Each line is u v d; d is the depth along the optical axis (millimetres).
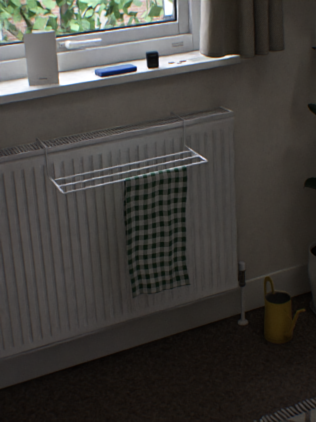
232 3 2535
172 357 2707
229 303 2929
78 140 2401
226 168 2632
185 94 2640
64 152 2366
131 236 2331
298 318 2895
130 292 2594
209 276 2721
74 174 2399
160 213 2358
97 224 2478
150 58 2529
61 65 2601
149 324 2797
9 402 2527
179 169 2345
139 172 2496
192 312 2866
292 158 2903
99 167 2434
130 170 2348
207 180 2618
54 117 2459
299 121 2874
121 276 2562
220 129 2583
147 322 2792
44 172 2355
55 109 2454
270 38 2575
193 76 2636
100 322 2572
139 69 2542
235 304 2943
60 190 2229
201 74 2647
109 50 2661
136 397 2499
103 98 2515
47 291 2460
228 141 2608
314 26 2796
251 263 2945
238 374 2578
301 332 2799
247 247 2918
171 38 2749
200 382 2551
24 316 2447
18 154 2305
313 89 2864
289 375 2550
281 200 2930
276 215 2938
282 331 2723
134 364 2684
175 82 2612
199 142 2561
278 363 2622
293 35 2767
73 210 2427
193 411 2406
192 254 2666
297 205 2969
